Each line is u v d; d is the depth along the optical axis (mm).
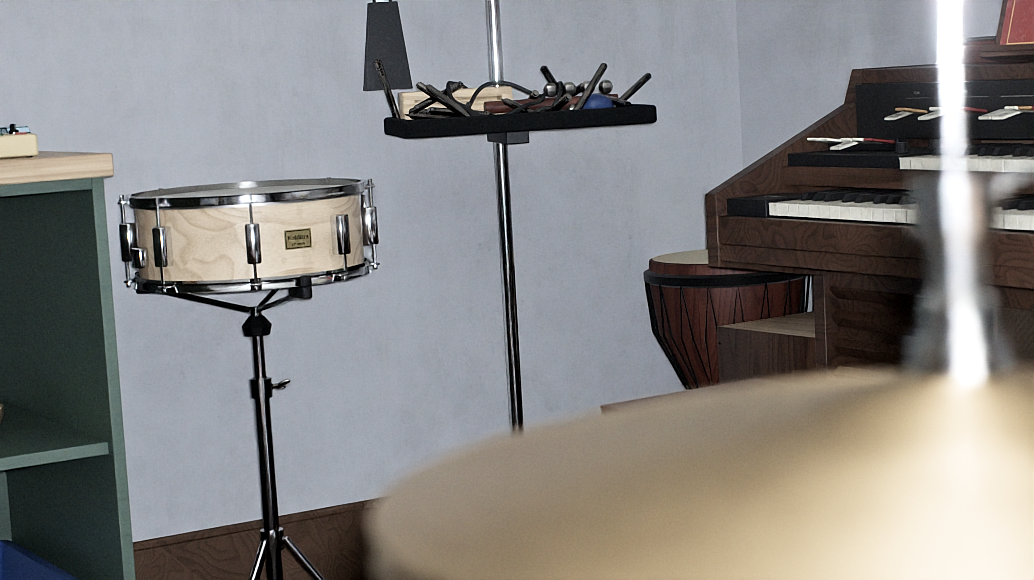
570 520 530
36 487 3161
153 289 3014
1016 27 3040
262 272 2962
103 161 2745
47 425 3011
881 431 558
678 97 3977
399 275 3678
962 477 513
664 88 3958
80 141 3345
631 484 547
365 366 3654
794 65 3898
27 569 3084
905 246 2766
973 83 3025
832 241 2898
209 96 3459
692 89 3993
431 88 3306
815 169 3117
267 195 2944
